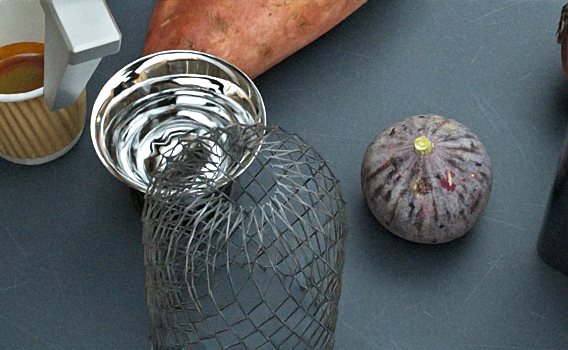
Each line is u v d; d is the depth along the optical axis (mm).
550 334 710
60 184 750
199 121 737
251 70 746
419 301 719
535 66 783
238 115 718
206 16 730
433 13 800
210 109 731
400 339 709
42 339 710
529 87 777
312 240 735
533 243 733
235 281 724
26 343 709
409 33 793
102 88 777
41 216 741
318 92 776
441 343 708
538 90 776
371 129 765
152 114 732
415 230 707
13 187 749
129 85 718
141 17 799
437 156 699
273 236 736
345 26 796
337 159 757
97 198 746
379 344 708
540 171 753
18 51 761
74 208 743
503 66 783
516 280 724
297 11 739
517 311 716
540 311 716
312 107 771
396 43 790
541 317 714
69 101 686
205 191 590
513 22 797
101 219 740
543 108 771
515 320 714
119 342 709
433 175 699
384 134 718
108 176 752
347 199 745
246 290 722
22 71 759
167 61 721
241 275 725
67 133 744
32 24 747
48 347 708
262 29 735
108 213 742
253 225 739
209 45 731
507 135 763
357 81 779
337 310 650
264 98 774
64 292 721
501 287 722
